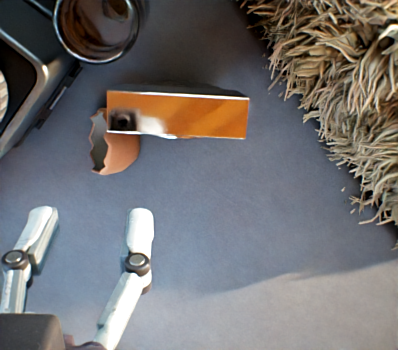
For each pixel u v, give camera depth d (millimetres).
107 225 386
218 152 364
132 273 232
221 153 364
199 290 409
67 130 358
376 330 423
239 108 266
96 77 344
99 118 347
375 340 427
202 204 380
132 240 249
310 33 284
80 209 381
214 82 345
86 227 387
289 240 391
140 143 362
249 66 341
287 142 361
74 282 406
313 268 400
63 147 363
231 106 266
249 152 364
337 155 350
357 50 302
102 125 352
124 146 323
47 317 172
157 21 330
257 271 402
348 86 317
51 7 312
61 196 377
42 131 358
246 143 361
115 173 370
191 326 422
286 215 383
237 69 342
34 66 258
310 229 387
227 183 373
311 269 401
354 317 418
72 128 357
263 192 376
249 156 365
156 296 411
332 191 375
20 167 369
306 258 397
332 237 390
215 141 361
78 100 350
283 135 359
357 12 248
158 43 335
